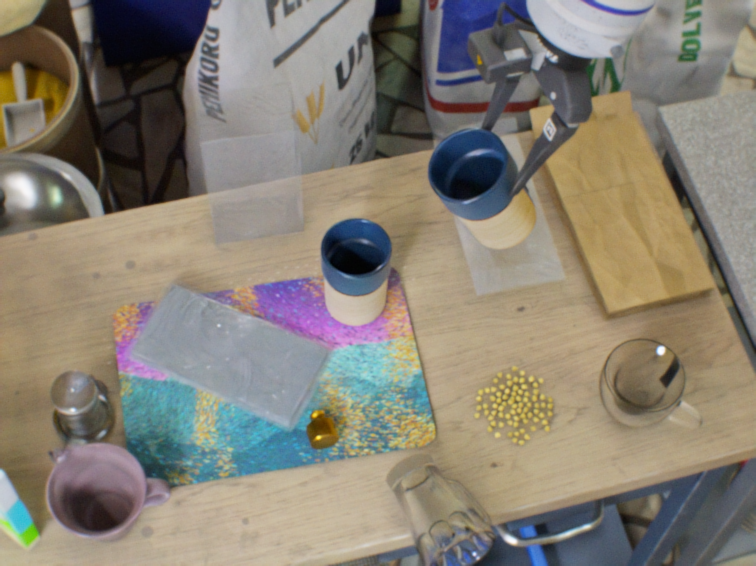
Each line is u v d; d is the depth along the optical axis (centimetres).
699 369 151.4
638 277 154.6
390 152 267.8
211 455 143.5
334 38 214.6
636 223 158.8
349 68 219.2
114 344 150.9
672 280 154.4
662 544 183.3
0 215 183.1
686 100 224.1
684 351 152.6
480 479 143.5
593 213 159.1
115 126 269.6
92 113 254.2
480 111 260.8
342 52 216.6
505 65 106.1
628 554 205.8
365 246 149.1
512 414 147.8
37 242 157.9
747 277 158.1
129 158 265.4
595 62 238.3
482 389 149.3
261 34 195.7
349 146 234.1
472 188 129.0
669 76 217.5
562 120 110.0
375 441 145.0
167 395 147.1
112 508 139.8
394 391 148.3
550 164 162.7
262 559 138.0
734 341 153.4
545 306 155.2
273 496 141.8
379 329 152.4
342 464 144.0
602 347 152.5
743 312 158.3
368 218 161.0
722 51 212.8
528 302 155.4
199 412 146.2
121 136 268.1
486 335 153.0
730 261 159.4
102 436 144.2
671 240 157.5
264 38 196.3
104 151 265.4
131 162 264.9
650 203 160.3
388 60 280.6
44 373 148.7
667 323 154.5
